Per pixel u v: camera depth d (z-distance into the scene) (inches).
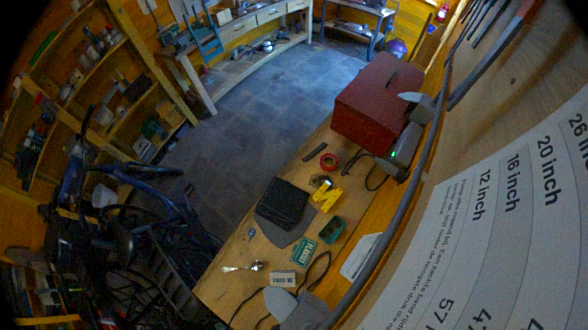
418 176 9.62
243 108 70.13
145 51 27.73
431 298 2.14
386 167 14.58
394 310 2.78
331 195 22.62
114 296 23.30
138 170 36.43
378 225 14.01
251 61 68.83
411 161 15.48
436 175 7.58
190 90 66.34
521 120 2.51
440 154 8.27
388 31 71.70
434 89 21.23
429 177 8.33
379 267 8.88
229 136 65.79
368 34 70.37
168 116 53.66
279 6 49.86
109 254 48.79
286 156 63.35
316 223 21.62
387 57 23.17
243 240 20.82
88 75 15.90
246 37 72.24
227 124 67.56
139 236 33.92
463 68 9.35
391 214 12.64
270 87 73.93
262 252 20.48
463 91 4.60
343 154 24.38
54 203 10.16
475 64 6.96
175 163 62.29
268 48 68.87
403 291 2.98
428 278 2.55
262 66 79.20
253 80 75.65
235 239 20.82
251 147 64.30
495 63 4.30
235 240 20.79
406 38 68.95
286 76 76.39
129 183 31.80
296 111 69.52
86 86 21.93
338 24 74.66
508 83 3.24
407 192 9.41
